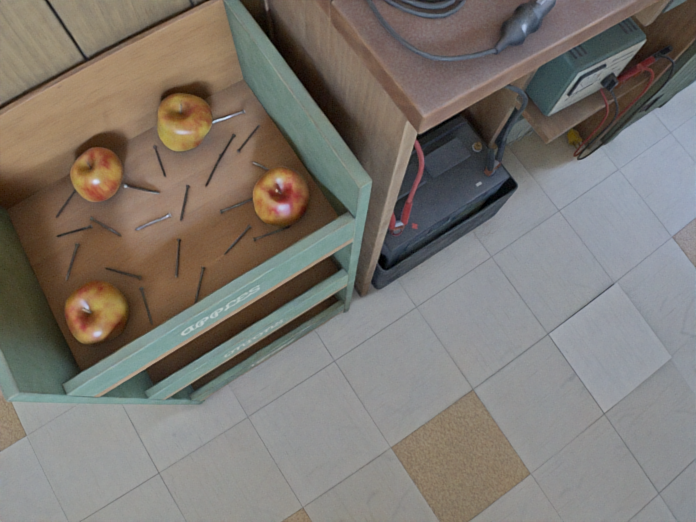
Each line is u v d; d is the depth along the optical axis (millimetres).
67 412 1073
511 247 1221
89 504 1020
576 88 860
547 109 932
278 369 1119
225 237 627
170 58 582
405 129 456
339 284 837
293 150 664
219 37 599
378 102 474
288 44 614
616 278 1208
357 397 1108
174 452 1060
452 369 1132
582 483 1067
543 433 1097
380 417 1097
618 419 1110
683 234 1249
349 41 444
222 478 1049
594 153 1306
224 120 674
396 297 1176
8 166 567
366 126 536
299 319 1103
